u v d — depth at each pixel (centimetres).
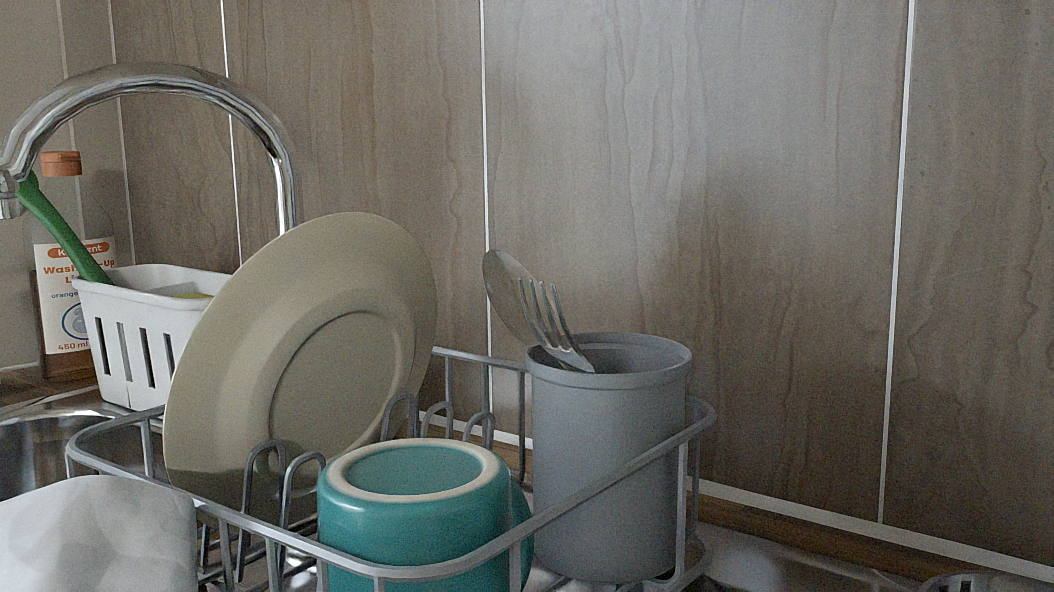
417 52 76.2
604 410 47.8
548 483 50.2
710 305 64.6
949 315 55.6
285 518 48.1
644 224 66.6
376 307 53.3
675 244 65.4
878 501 60.0
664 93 64.1
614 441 48.0
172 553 38.3
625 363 55.0
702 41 61.8
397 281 55.3
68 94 63.4
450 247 77.6
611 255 68.6
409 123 78.0
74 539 37.0
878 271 57.6
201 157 95.2
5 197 62.1
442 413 81.2
